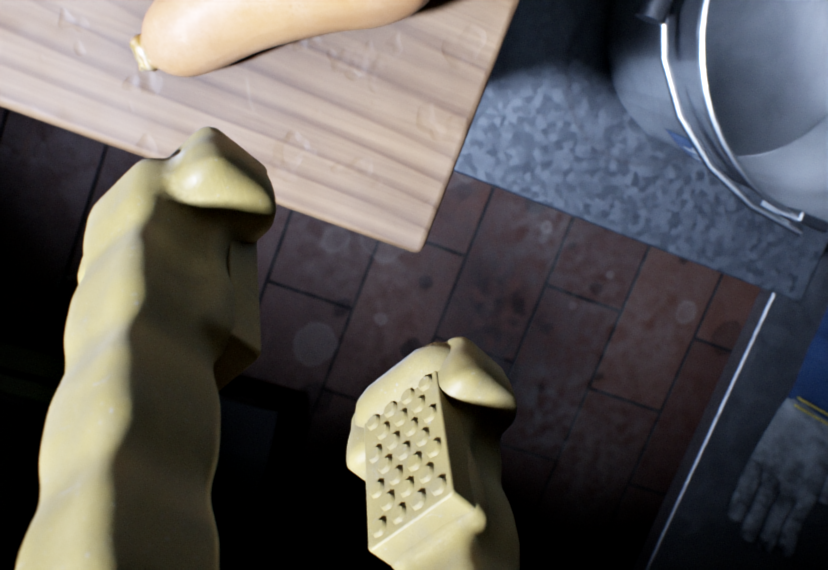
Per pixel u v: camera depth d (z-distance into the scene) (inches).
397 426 6.44
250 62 14.17
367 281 51.20
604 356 54.55
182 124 14.23
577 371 54.51
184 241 5.10
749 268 34.63
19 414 40.35
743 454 46.62
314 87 14.41
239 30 12.67
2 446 40.57
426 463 5.94
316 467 53.34
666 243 33.87
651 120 29.73
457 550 5.55
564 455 55.69
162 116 14.16
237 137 14.41
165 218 5.08
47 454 3.99
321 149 14.66
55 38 13.66
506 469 55.30
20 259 47.99
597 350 54.39
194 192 5.24
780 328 45.25
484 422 6.48
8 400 40.17
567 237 52.43
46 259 48.20
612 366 54.79
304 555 54.54
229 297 4.90
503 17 14.61
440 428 6.07
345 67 14.41
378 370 52.54
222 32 12.69
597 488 56.58
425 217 15.18
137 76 13.96
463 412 6.37
